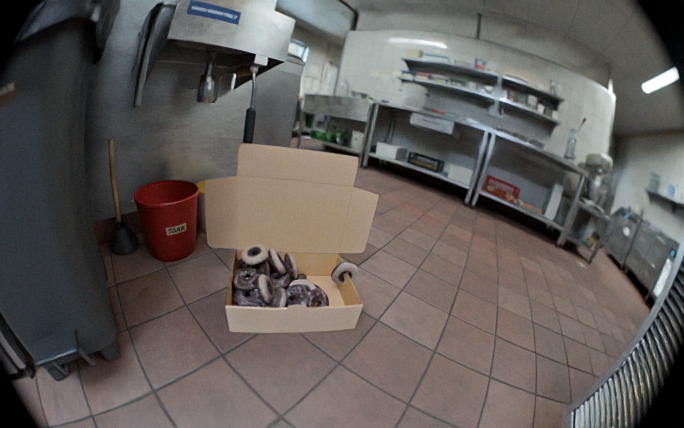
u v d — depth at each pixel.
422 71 2.718
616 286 1.014
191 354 0.411
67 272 0.185
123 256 0.604
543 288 0.942
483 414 0.351
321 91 5.637
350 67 3.340
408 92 2.369
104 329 0.265
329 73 5.390
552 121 1.703
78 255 0.216
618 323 0.547
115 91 0.469
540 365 0.467
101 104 0.441
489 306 0.779
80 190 0.281
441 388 0.444
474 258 1.165
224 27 0.450
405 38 2.694
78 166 0.265
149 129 0.657
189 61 0.653
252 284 0.598
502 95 2.178
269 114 1.288
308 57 4.778
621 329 0.486
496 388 0.421
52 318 0.141
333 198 0.708
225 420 0.295
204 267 0.711
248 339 0.511
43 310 0.122
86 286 0.231
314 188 0.680
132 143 0.617
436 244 1.251
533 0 1.056
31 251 0.109
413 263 1.018
